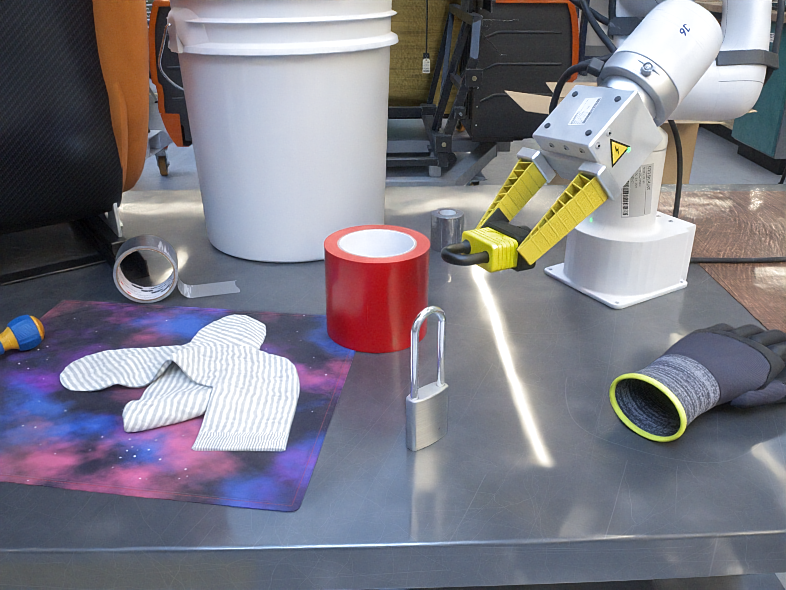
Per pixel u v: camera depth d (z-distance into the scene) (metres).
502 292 0.856
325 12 0.805
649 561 0.501
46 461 0.566
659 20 0.623
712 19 0.622
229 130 0.866
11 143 0.768
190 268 0.927
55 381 0.675
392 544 0.488
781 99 3.941
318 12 0.801
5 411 0.629
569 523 0.504
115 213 0.923
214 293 0.856
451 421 0.618
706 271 0.910
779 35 0.742
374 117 0.917
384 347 0.722
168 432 0.602
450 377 0.683
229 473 0.554
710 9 4.680
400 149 3.868
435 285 0.875
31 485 0.541
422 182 3.150
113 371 0.675
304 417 0.622
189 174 4.152
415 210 1.136
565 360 0.711
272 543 0.488
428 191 1.229
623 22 0.703
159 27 3.090
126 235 1.041
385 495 0.532
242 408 0.621
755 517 0.506
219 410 0.614
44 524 0.503
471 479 0.548
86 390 0.656
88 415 0.625
